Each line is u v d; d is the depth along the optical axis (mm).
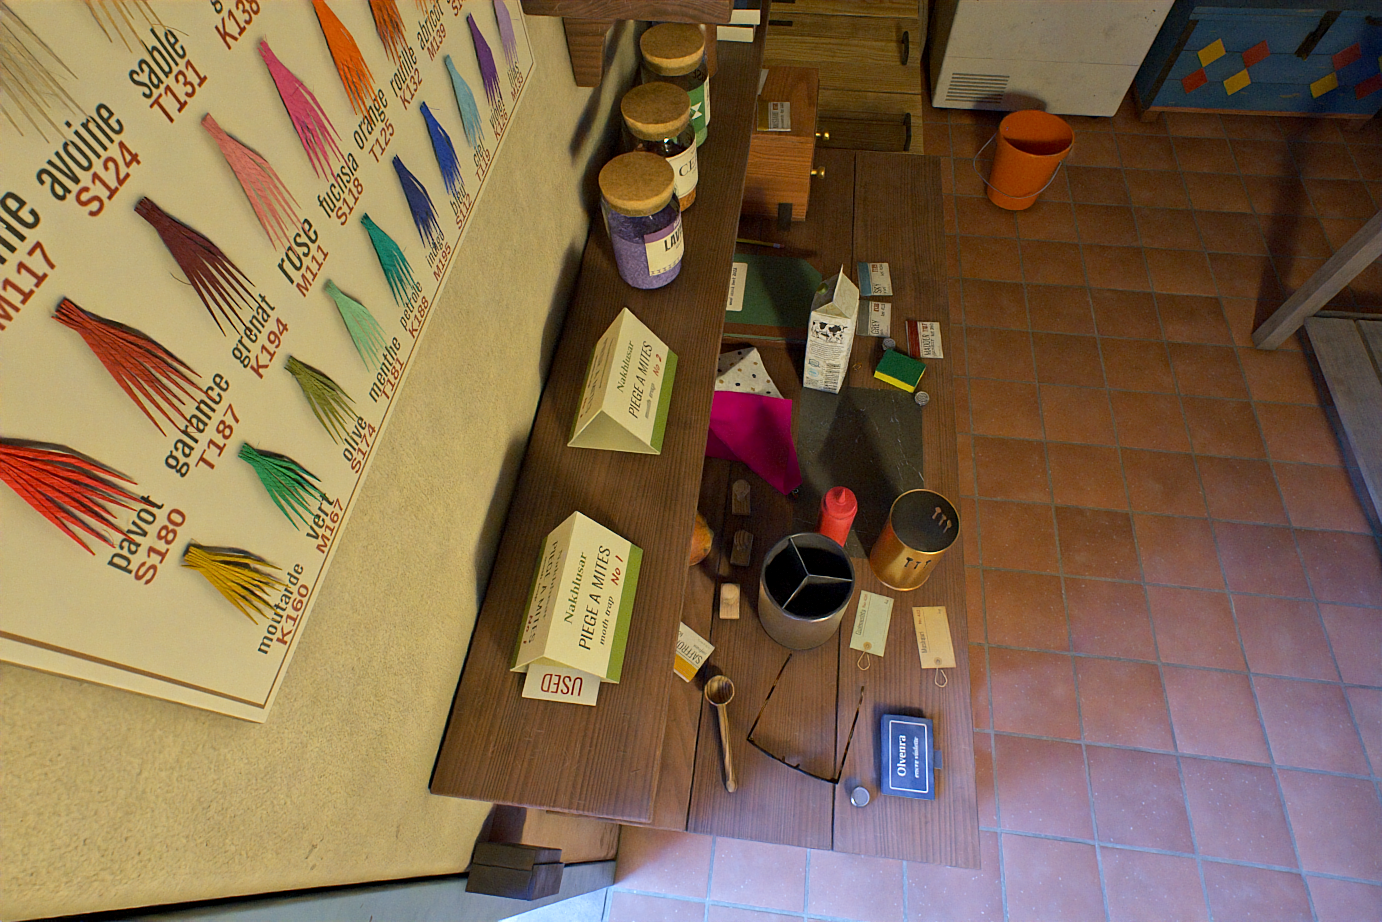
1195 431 2205
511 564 733
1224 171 2794
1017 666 1858
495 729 652
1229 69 2722
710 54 1104
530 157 741
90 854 312
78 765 302
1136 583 1966
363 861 536
